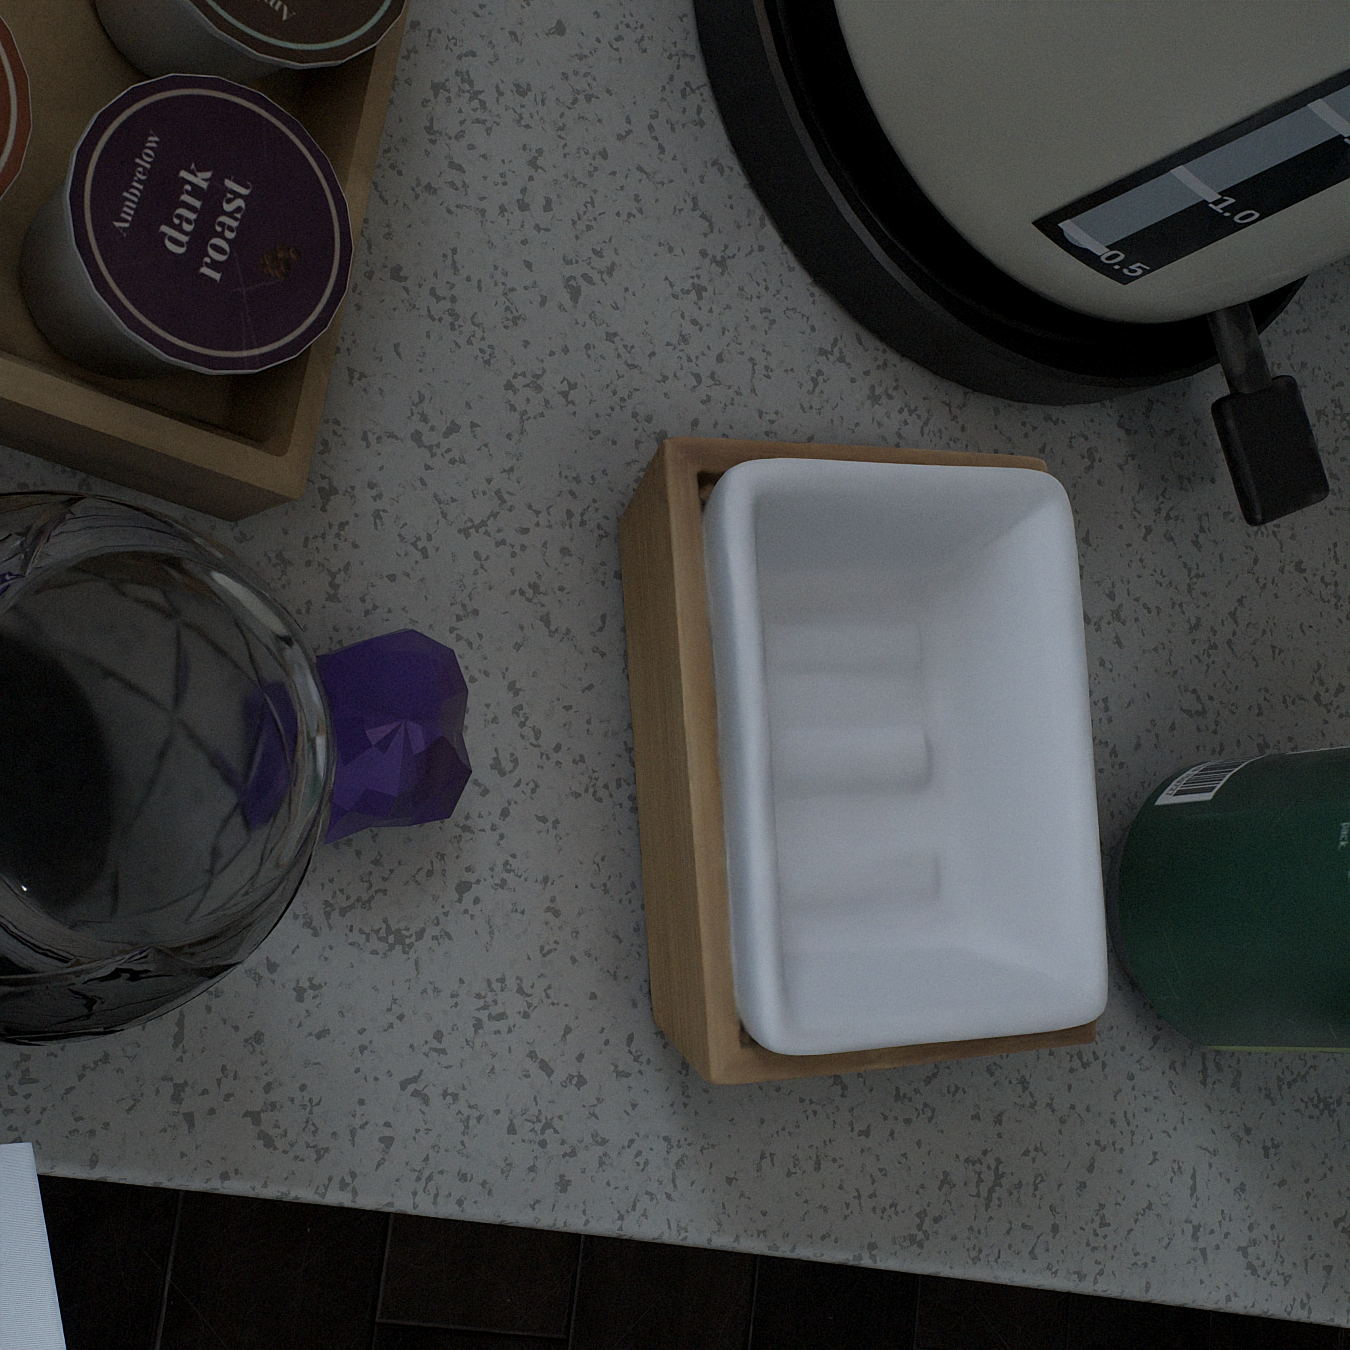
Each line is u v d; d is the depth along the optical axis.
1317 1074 0.636
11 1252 0.209
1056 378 0.585
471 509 0.524
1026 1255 0.581
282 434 0.471
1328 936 0.542
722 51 0.561
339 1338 1.476
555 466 0.536
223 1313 1.440
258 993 0.488
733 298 0.566
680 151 0.562
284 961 0.491
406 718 0.478
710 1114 0.540
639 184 0.556
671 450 0.508
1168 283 0.559
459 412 0.525
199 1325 1.432
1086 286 0.563
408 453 0.518
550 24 0.548
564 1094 0.521
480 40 0.538
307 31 0.460
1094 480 0.618
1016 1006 0.525
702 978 0.499
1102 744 0.610
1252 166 0.513
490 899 0.517
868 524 0.530
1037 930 0.542
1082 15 0.506
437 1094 0.506
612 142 0.553
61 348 0.471
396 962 0.504
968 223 0.556
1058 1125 0.590
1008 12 0.516
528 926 0.521
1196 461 0.637
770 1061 0.504
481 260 0.532
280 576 0.500
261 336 0.449
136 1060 0.474
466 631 0.521
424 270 0.524
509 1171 0.513
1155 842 0.586
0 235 0.472
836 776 0.535
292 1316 1.462
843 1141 0.557
